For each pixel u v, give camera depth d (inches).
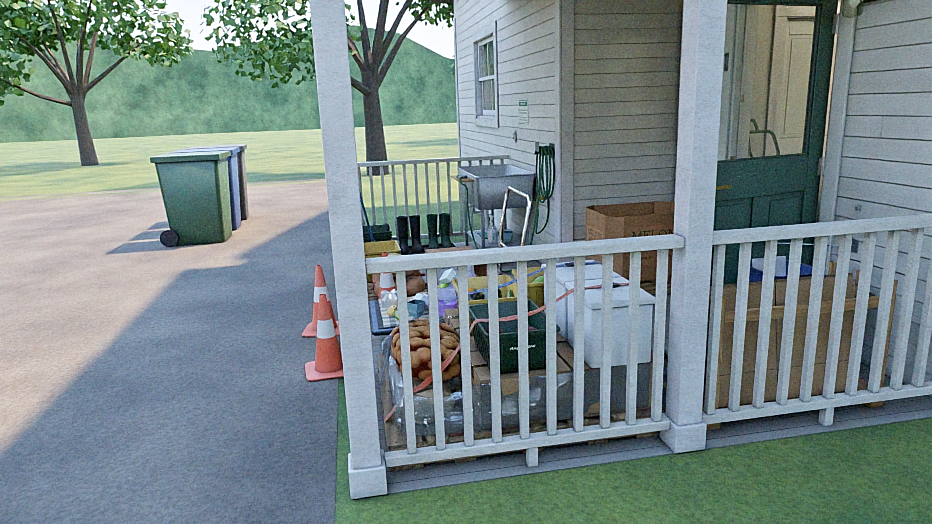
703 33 87.95
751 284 112.48
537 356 103.50
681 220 96.28
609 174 202.47
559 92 192.54
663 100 199.87
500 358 102.24
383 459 96.47
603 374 99.76
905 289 107.37
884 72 123.55
